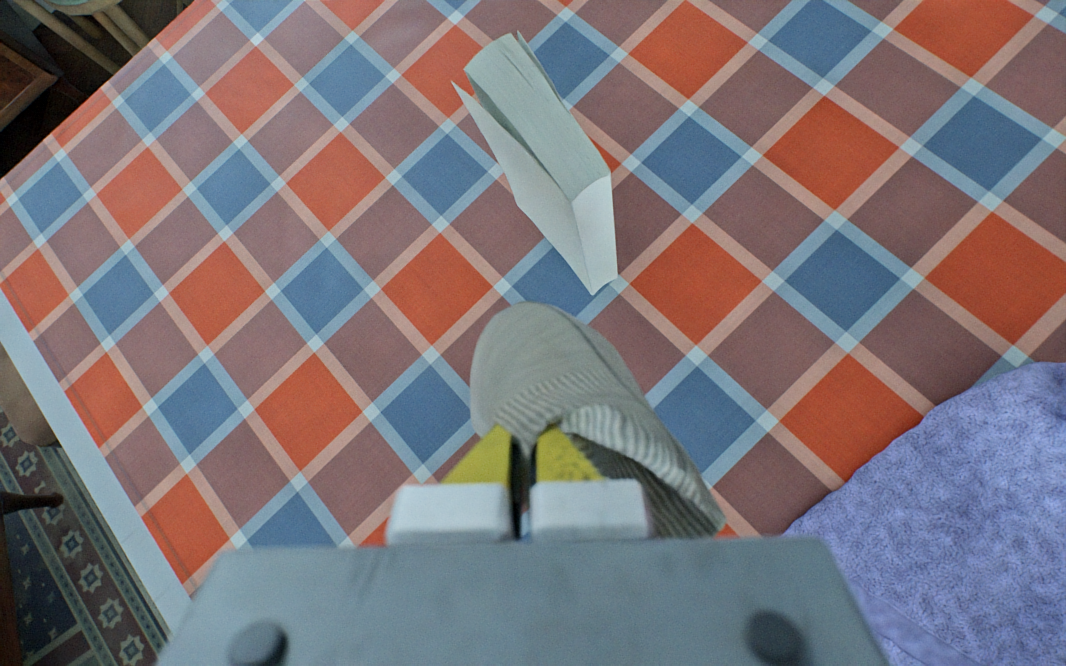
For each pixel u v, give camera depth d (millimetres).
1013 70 454
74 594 1386
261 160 568
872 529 390
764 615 65
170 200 578
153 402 529
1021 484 374
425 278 507
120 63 1764
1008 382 371
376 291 513
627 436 128
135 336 549
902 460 389
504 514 91
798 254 452
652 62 514
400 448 476
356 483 476
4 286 592
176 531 496
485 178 518
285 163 562
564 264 486
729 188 475
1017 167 437
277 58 594
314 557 77
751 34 502
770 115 482
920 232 439
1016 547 370
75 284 576
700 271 463
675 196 482
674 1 524
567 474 103
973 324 418
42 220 603
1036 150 437
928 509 378
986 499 373
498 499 93
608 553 76
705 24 513
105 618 1357
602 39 529
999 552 368
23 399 1259
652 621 67
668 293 464
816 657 63
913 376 418
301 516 478
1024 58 455
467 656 65
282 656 66
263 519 484
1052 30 456
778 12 502
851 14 490
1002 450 372
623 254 478
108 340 553
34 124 1772
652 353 456
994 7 468
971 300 422
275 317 525
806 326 439
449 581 73
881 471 392
